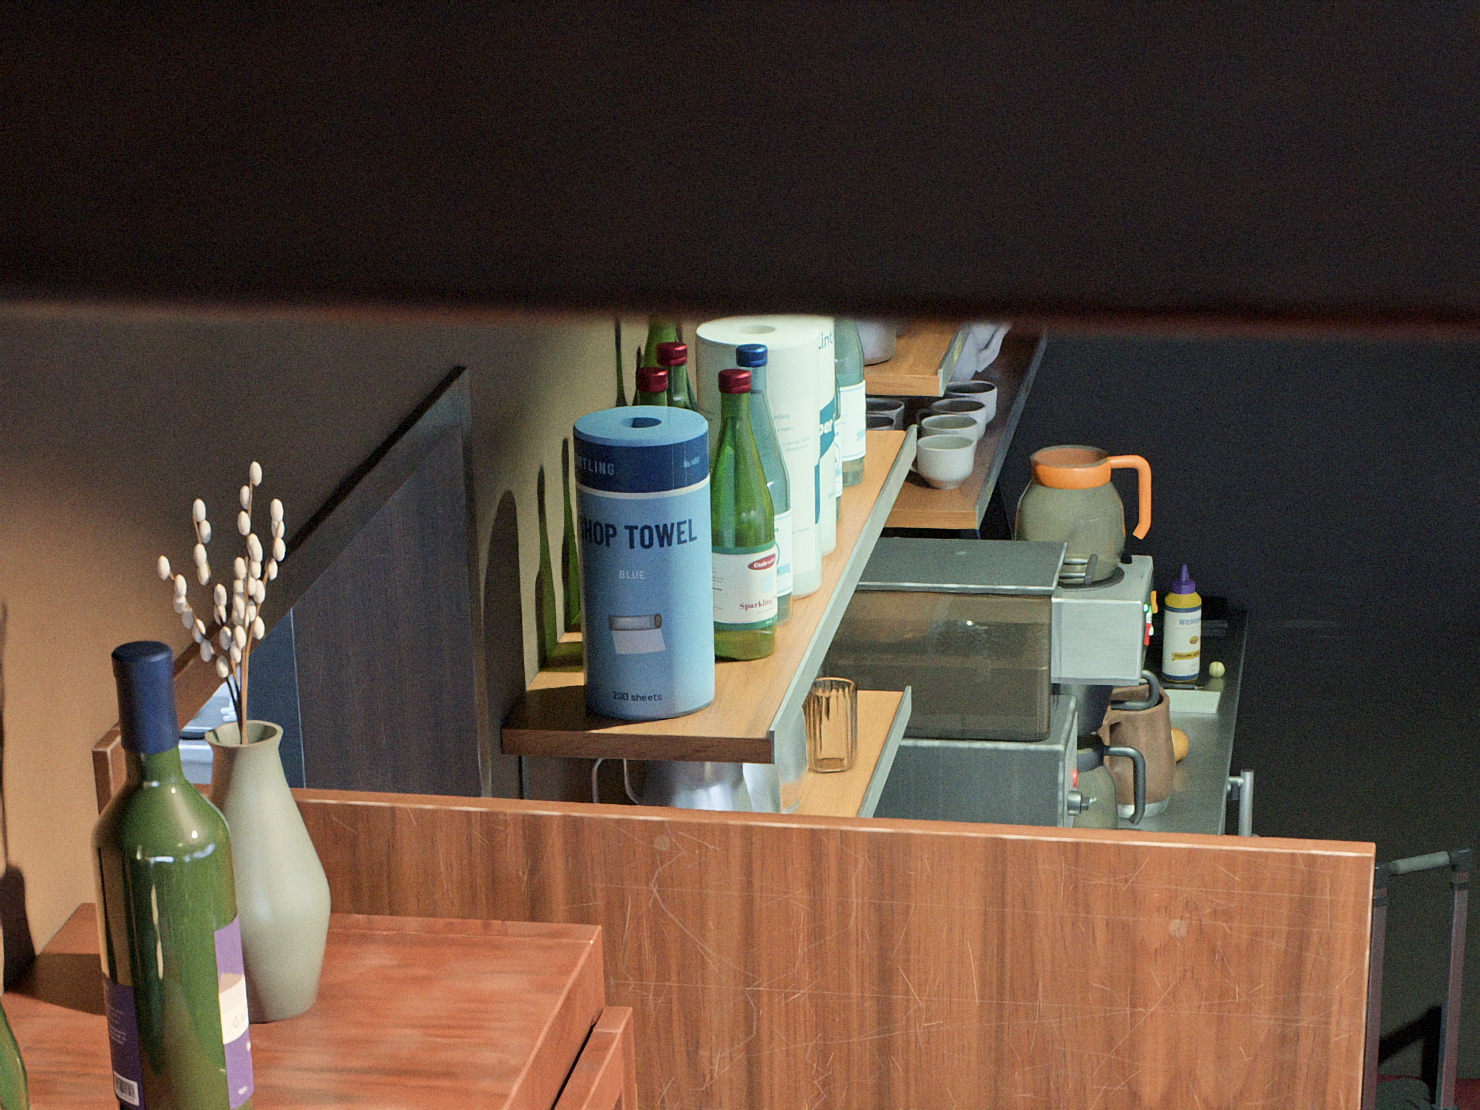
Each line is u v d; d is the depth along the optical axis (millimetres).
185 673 2539
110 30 421
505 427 3514
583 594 3553
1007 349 6229
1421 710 6545
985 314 420
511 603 3576
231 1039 1970
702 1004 2441
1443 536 6405
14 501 2231
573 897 2426
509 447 3534
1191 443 6405
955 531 6541
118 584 2427
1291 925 2335
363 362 2999
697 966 2429
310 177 424
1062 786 4739
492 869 2428
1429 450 6344
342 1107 2088
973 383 5778
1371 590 6466
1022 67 406
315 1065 2142
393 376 3095
